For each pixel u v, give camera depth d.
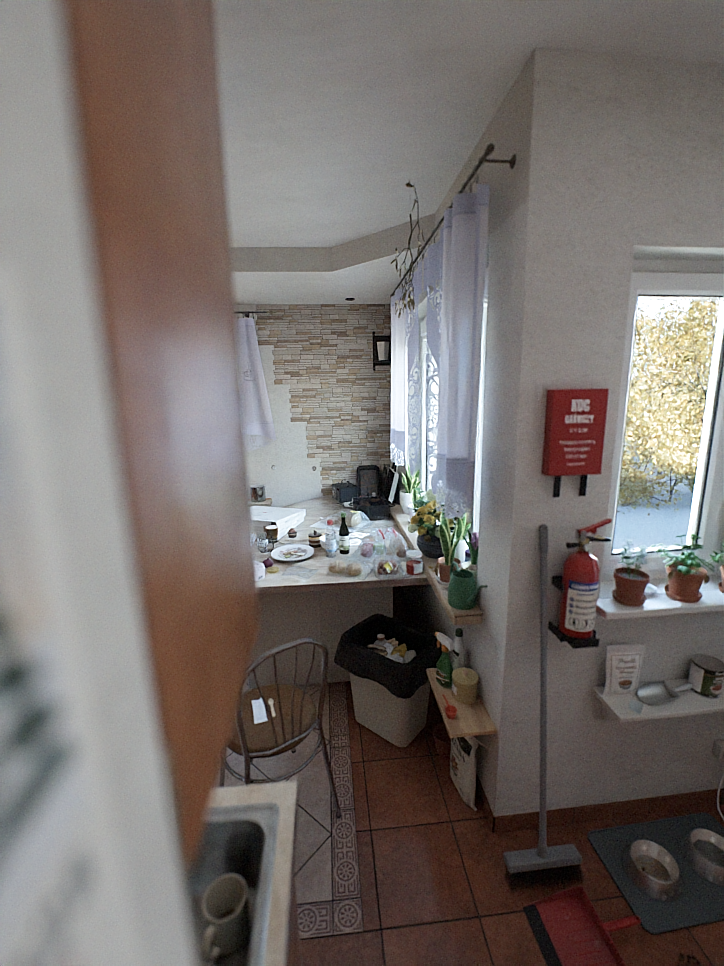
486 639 1.672
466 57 1.150
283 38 1.075
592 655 1.533
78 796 0.147
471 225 1.396
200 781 0.293
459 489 1.581
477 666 1.789
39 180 0.143
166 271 0.267
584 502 1.405
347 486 3.716
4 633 0.118
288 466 3.873
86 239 0.172
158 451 0.244
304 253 2.637
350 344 3.692
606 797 1.682
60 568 0.144
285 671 2.524
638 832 1.639
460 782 1.793
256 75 1.201
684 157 1.210
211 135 0.392
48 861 0.130
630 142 1.189
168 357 0.265
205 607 0.323
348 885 1.490
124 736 0.187
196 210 0.336
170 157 0.279
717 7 0.992
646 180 1.214
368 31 1.060
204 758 0.304
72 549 0.155
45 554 0.137
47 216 0.147
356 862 1.566
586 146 1.181
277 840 0.826
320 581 2.152
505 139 1.324
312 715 1.705
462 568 1.862
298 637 2.485
